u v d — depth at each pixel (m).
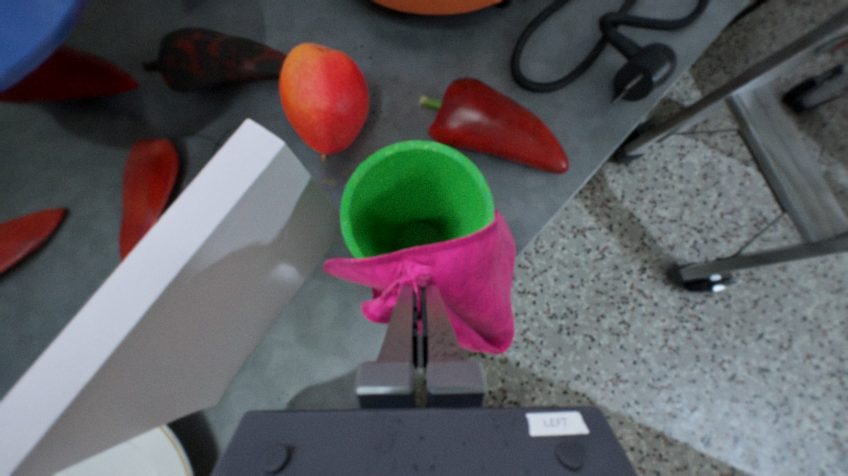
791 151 0.632
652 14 0.307
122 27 0.309
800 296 0.859
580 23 0.306
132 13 0.313
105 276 0.260
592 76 0.294
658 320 0.850
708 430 0.795
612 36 0.275
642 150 0.871
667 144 0.953
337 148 0.256
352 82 0.226
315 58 0.214
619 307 0.858
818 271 0.872
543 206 0.269
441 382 0.090
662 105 0.980
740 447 0.786
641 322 0.849
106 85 0.270
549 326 0.849
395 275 0.146
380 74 0.296
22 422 0.117
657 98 0.288
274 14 0.311
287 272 0.221
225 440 0.234
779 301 0.857
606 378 0.821
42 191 0.275
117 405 0.145
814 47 0.557
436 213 0.233
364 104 0.241
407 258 0.145
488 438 0.075
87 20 0.311
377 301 0.152
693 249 0.888
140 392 0.155
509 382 0.822
